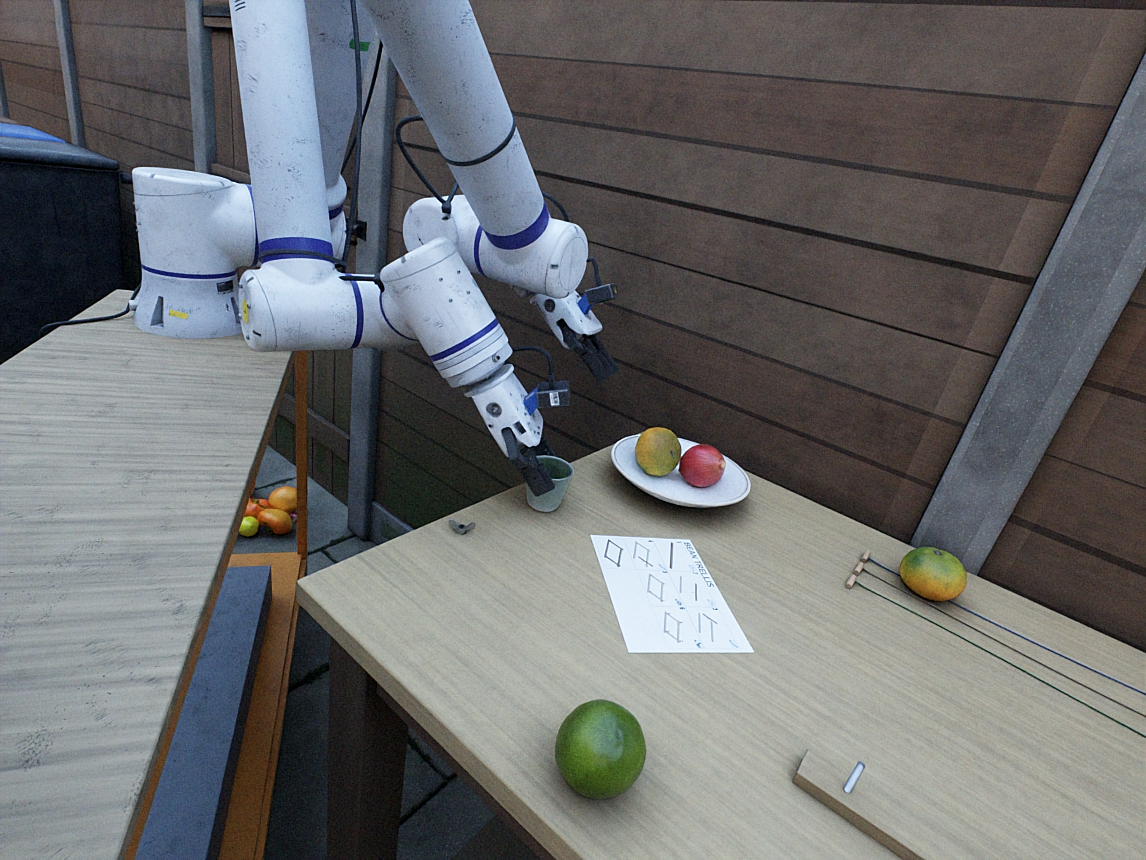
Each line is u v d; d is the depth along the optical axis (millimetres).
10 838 349
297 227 714
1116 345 773
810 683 630
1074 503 835
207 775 991
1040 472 852
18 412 773
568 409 1373
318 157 742
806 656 668
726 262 1070
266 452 2423
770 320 1044
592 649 618
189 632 509
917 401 930
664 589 730
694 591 738
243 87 706
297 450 1548
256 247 1138
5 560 543
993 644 751
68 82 2814
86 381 884
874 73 872
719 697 590
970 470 878
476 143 598
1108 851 509
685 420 1191
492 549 742
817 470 1050
